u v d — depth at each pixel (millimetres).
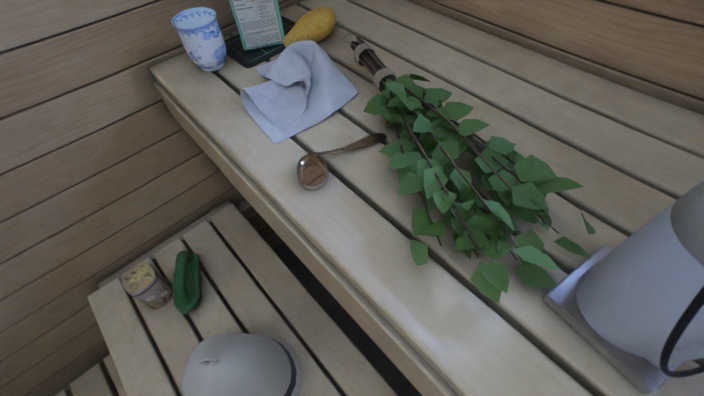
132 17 646
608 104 561
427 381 379
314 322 819
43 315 897
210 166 975
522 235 370
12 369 935
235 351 616
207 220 1051
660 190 464
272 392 655
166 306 863
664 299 265
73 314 963
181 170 917
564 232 425
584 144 512
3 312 822
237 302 859
